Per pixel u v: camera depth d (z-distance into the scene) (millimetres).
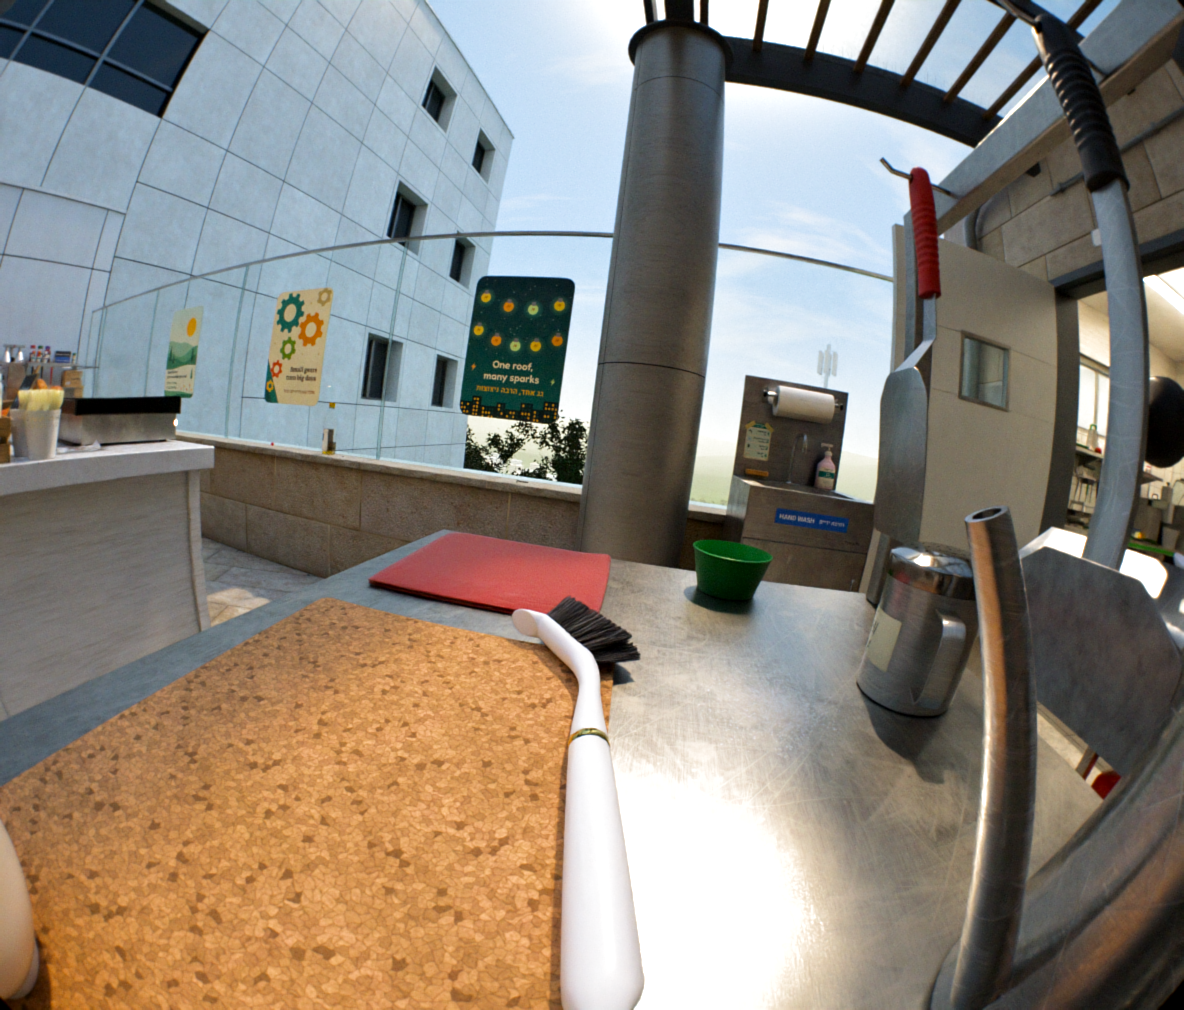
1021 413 1474
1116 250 85
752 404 1819
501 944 81
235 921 61
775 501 1429
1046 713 1352
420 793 135
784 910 96
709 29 1229
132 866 57
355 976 60
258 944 58
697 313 1472
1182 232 429
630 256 1460
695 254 1426
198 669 164
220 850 82
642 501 1529
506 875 107
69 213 2168
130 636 903
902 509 307
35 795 51
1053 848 81
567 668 244
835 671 264
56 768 68
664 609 357
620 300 1498
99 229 2675
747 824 137
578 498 2024
